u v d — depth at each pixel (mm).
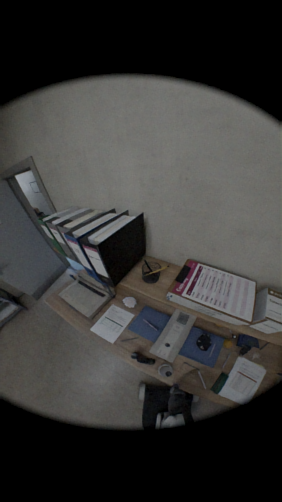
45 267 2017
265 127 150
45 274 2043
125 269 602
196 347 667
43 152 552
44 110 338
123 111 264
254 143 191
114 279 546
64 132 405
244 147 211
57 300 1080
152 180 420
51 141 471
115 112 275
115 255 473
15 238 1448
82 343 1405
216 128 209
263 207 287
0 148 713
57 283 2240
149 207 517
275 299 335
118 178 482
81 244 407
